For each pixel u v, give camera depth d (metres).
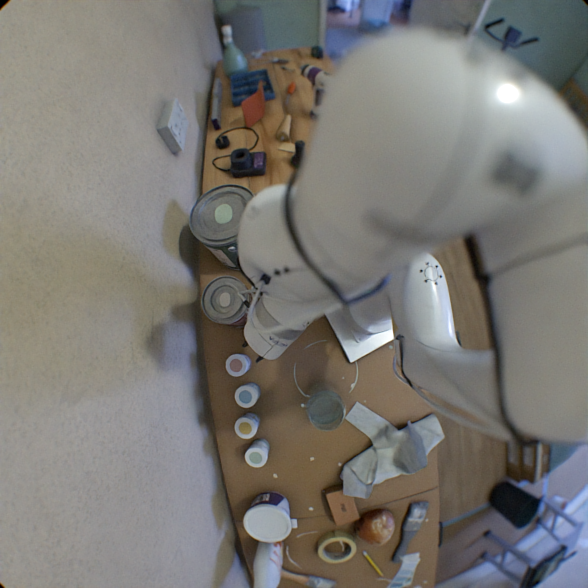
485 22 0.812
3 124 0.083
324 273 0.118
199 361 0.520
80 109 0.185
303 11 0.999
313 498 0.420
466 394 0.105
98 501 0.151
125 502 0.186
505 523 0.845
